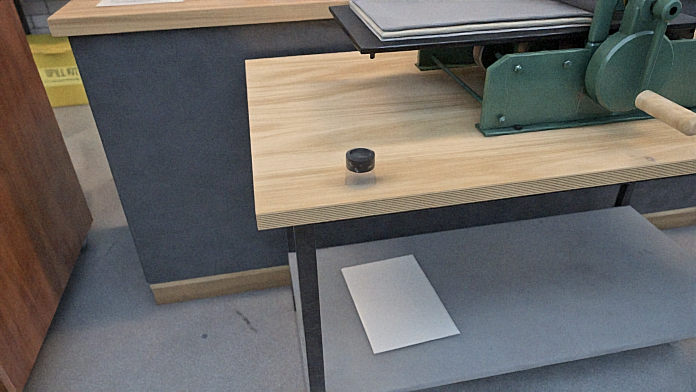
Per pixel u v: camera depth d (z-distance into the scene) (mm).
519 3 917
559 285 1280
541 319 1184
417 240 1450
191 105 1247
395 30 768
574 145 780
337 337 1150
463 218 1623
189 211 1408
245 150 1342
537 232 1471
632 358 1372
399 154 766
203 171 1350
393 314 1197
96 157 2441
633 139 793
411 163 741
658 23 702
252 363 1383
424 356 1099
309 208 649
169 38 1153
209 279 1552
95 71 1159
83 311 1563
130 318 1534
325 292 1275
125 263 1757
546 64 777
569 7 880
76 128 2735
